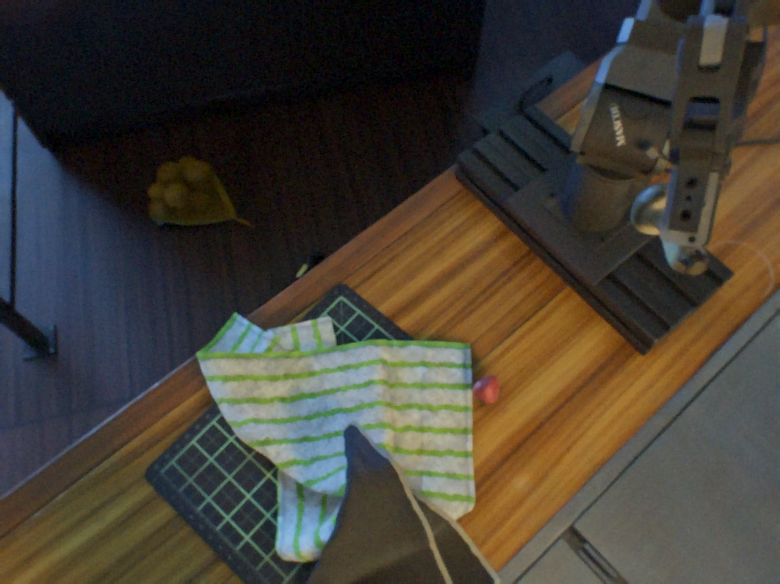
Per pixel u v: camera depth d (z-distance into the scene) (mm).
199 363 679
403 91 2174
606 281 675
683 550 595
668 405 656
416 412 648
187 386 668
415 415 647
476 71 2213
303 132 2098
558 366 677
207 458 633
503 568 589
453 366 670
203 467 629
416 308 707
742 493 617
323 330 683
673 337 691
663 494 617
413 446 633
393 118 2122
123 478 627
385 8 1891
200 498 616
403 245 742
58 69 1808
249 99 2105
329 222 1945
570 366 676
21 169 2036
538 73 1632
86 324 1799
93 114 1970
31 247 1910
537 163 747
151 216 1904
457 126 2107
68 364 1747
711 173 337
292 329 685
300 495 613
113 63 1833
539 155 748
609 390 665
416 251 738
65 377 1731
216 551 595
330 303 707
